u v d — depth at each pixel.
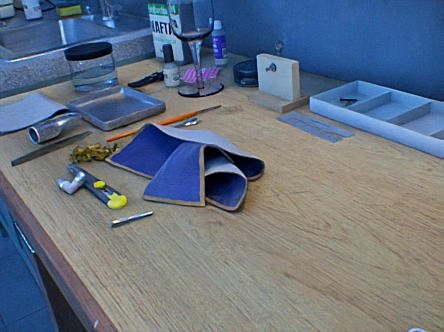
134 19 1.337
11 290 1.812
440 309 0.367
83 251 0.482
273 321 0.374
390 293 0.387
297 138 0.658
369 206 0.497
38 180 0.631
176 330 0.377
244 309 0.389
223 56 0.981
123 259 0.463
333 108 0.690
